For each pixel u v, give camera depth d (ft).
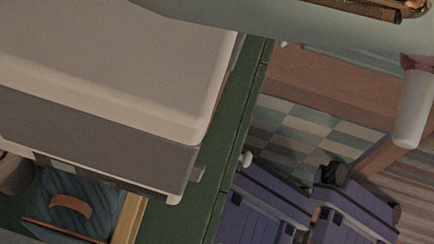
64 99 2.327
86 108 2.347
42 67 2.191
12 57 2.190
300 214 16.726
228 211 15.380
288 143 14.585
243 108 6.850
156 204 6.680
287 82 11.804
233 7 1.054
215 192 6.724
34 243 6.537
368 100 11.502
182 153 2.503
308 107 12.492
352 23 1.054
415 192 15.043
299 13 1.045
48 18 2.211
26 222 5.334
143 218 6.656
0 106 2.655
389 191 15.508
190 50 2.220
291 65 11.156
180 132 2.283
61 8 2.218
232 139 6.803
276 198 16.112
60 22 2.211
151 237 6.635
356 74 10.764
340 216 14.567
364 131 12.755
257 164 15.605
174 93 2.199
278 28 1.078
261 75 6.911
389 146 13.095
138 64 2.206
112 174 3.158
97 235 5.329
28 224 5.333
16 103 2.548
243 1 1.044
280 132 14.118
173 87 2.201
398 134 1.643
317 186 14.445
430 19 1.042
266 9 1.048
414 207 16.048
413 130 1.639
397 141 1.645
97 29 2.214
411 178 14.295
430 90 1.653
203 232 6.667
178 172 2.770
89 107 2.326
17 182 5.815
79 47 2.203
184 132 2.270
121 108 2.234
